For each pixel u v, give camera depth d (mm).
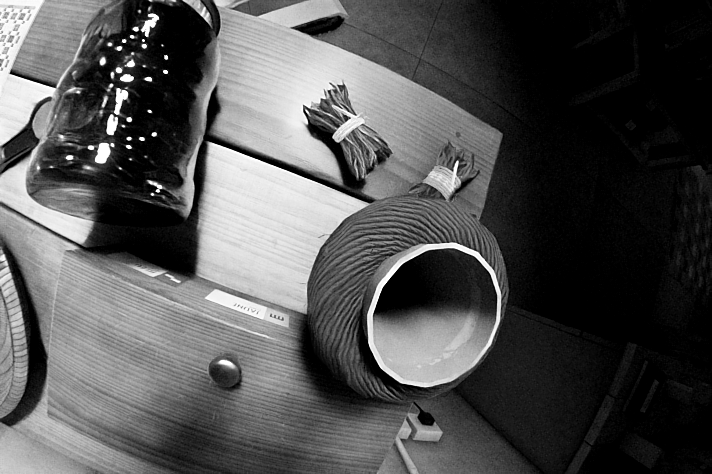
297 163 269
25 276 205
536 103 1260
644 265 1567
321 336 125
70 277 153
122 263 187
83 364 156
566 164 1316
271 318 224
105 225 229
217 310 193
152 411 169
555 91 1293
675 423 588
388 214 128
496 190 1213
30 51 188
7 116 188
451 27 1140
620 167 1448
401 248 131
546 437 618
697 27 852
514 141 1229
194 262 252
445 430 730
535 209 1270
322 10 882
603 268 1429
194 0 171
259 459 188
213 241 256
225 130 253
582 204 1355
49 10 188
